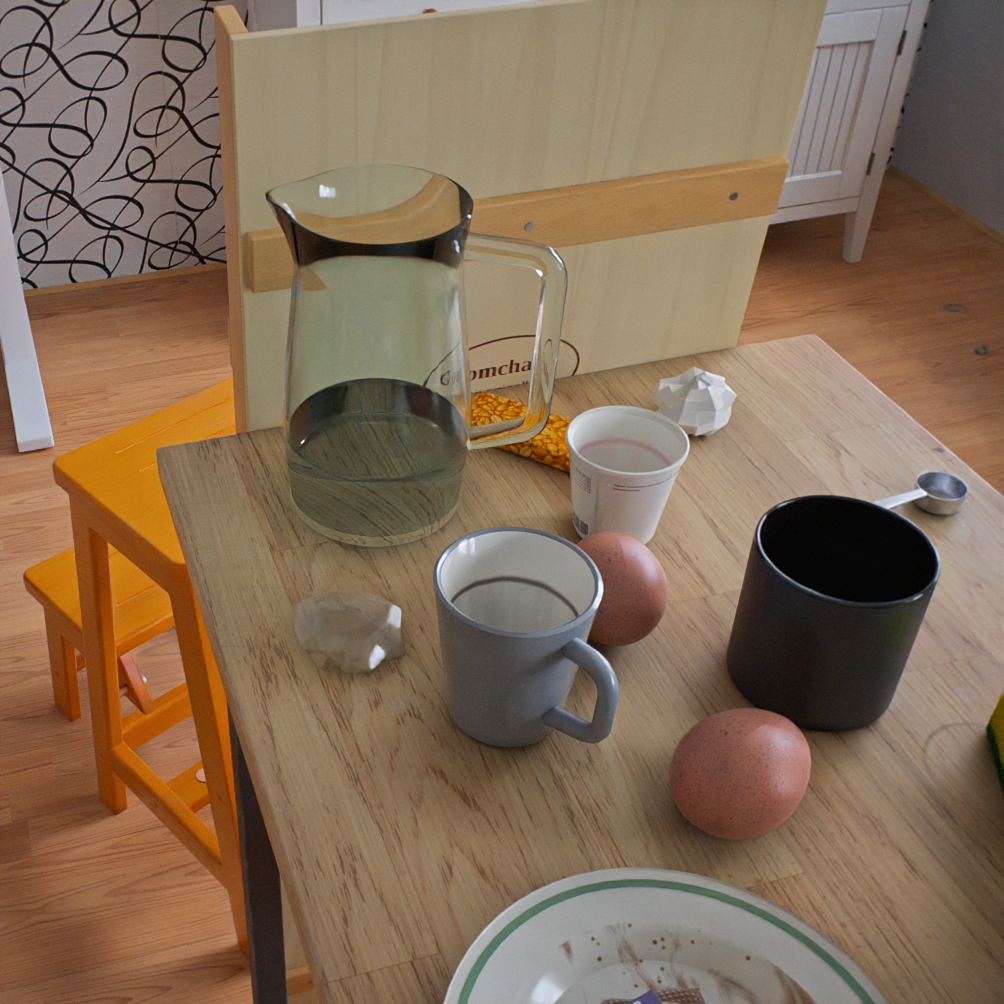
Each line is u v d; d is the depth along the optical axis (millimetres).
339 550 807
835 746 674
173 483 865
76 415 2594
